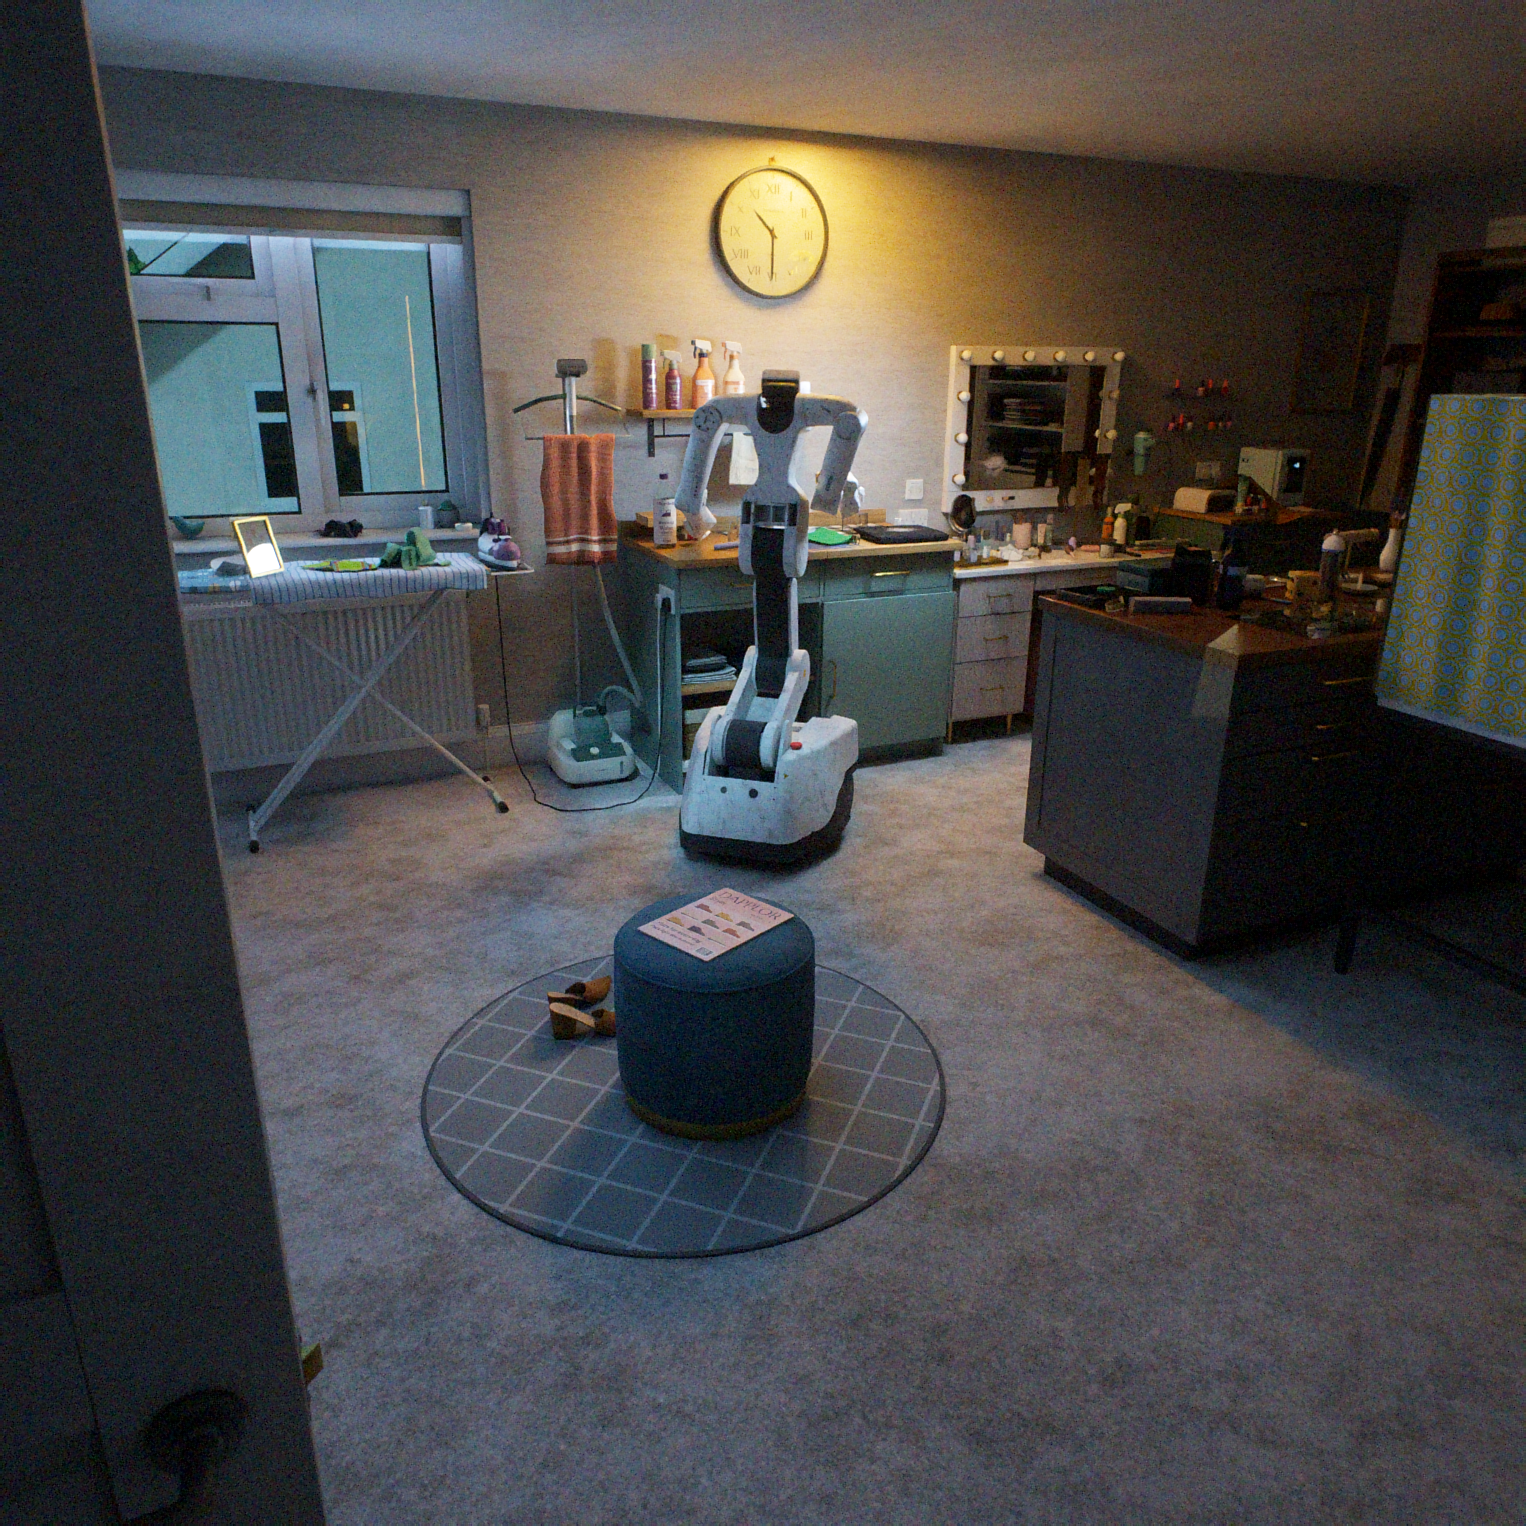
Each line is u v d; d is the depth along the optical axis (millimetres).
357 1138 2473
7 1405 614
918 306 4861
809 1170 2379
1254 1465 1759
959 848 3960
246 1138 623
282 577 3701
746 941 2463
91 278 480
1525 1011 2995
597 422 4456
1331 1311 2045
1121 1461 1763
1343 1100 2629
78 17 453
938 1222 2247
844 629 4472
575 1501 1695
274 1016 2924
